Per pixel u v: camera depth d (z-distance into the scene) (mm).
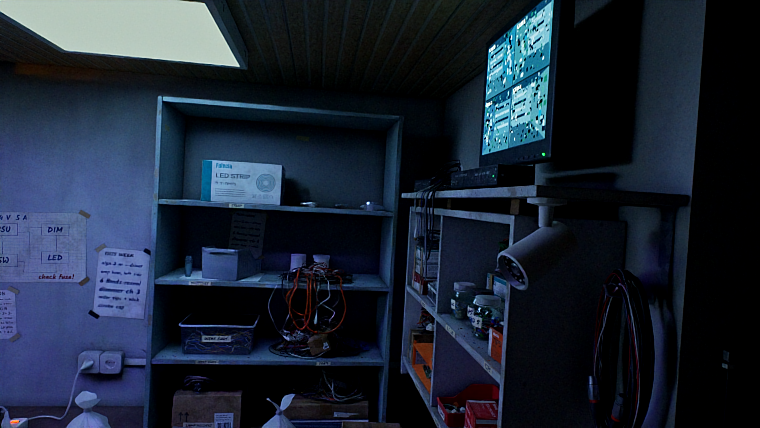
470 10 1224
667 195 748
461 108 2005
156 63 1929
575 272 888
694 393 761
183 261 2139
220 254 1876
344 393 2022
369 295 2256
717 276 759
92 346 2108
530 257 729
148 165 2113
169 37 1393
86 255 2092
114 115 2088
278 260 2195
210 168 1859
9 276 2053
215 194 1864
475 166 1787
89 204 2087
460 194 1098
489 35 1392
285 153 2182
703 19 744
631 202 741
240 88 2154
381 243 2217
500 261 776
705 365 762
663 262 793
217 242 2156
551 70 875
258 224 2175
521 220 870
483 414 1116
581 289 891
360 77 1952
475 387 1381
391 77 1940
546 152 877
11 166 2040
